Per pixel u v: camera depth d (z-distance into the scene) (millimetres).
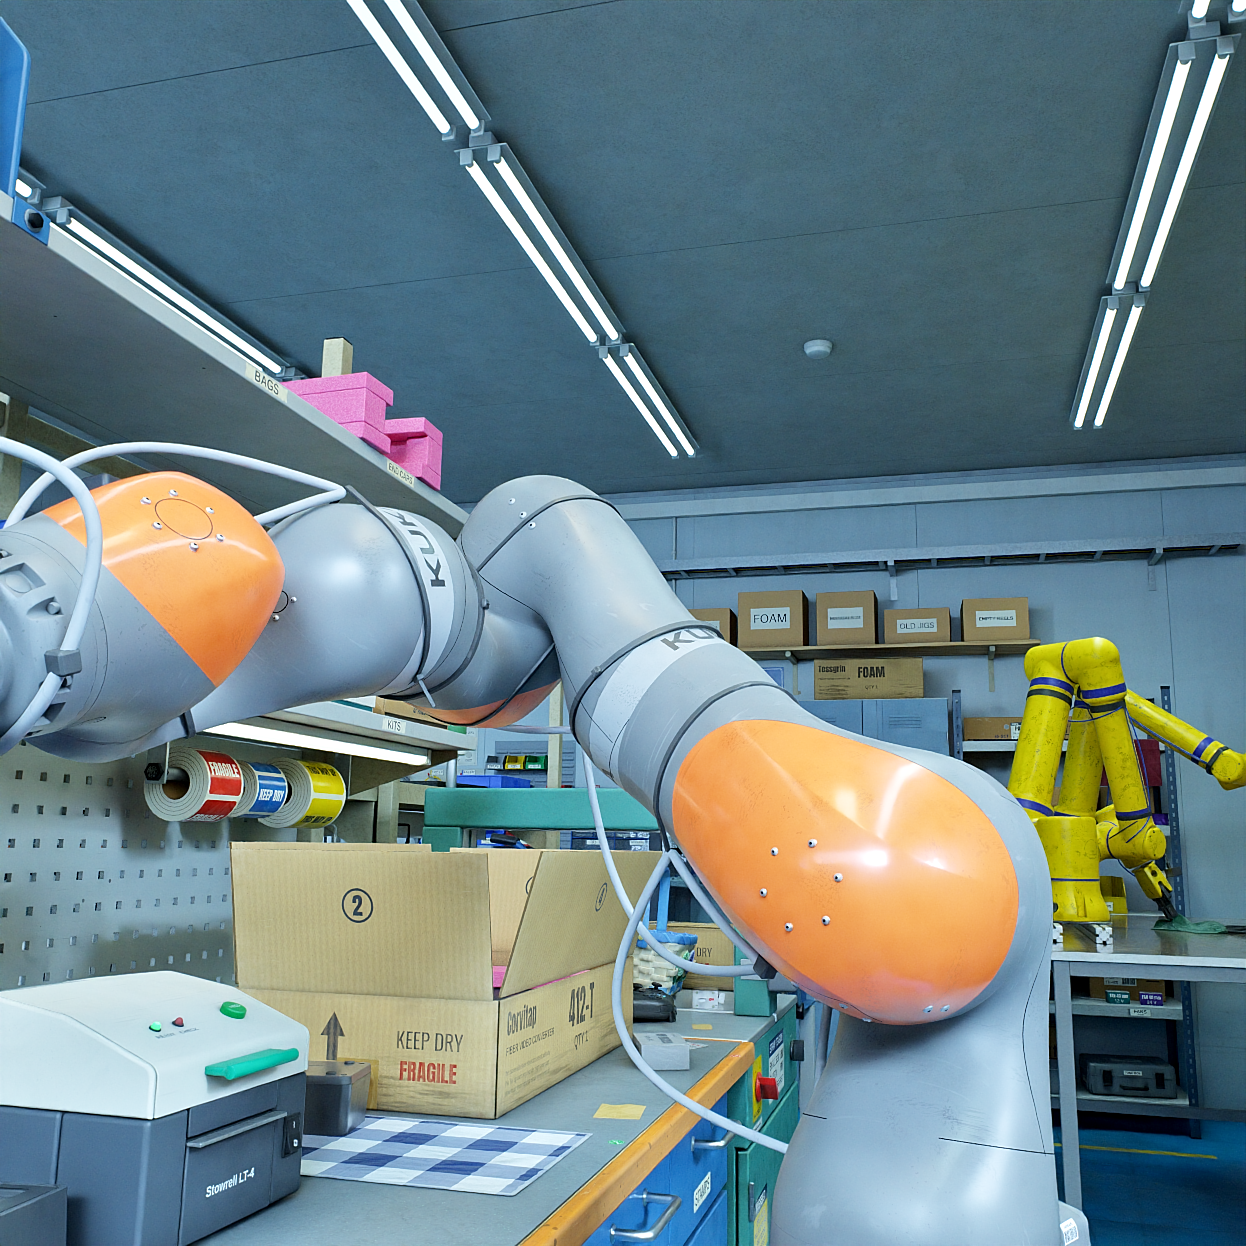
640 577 916
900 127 3137
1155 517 5692
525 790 2123
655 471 6056
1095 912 3245
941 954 650
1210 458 5672
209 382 1306
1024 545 5595
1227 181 3366
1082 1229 776
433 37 2749
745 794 714
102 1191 770
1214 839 5375
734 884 703
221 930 1700
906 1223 653
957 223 3613
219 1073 821
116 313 1138
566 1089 1350
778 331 4388
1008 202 3492
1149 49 2819
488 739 6384
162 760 1427
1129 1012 4911
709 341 4485
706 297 4126
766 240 3732
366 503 809
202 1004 916
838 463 5884
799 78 2944
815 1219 680
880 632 5937
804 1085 2871
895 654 5818
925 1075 724
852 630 5737
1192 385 4835
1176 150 3146
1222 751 3811
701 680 822
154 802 1467
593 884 1436
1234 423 5254
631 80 2962
